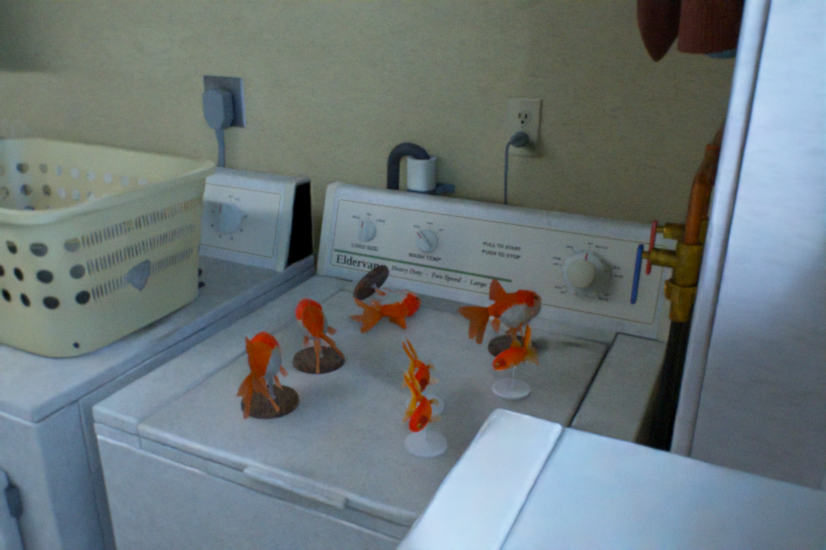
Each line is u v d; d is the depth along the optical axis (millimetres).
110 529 1151
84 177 1430
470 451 307
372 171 1609
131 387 1034
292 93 1633
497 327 1129
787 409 449
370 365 1102
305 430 937
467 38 1416
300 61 1596
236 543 945
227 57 1677
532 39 1362
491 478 290
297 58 1597
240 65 1669
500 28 1382
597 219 1242
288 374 1074
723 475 293
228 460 888
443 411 983
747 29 396
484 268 1312
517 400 1011
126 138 1901
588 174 1400
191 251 1275
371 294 1310
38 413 990
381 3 1470
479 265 1316
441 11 1421
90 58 1864
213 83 1712
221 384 1045
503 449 309
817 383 436
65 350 1100
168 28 1724
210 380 1055
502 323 1248
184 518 977
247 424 948
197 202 1248
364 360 1117
